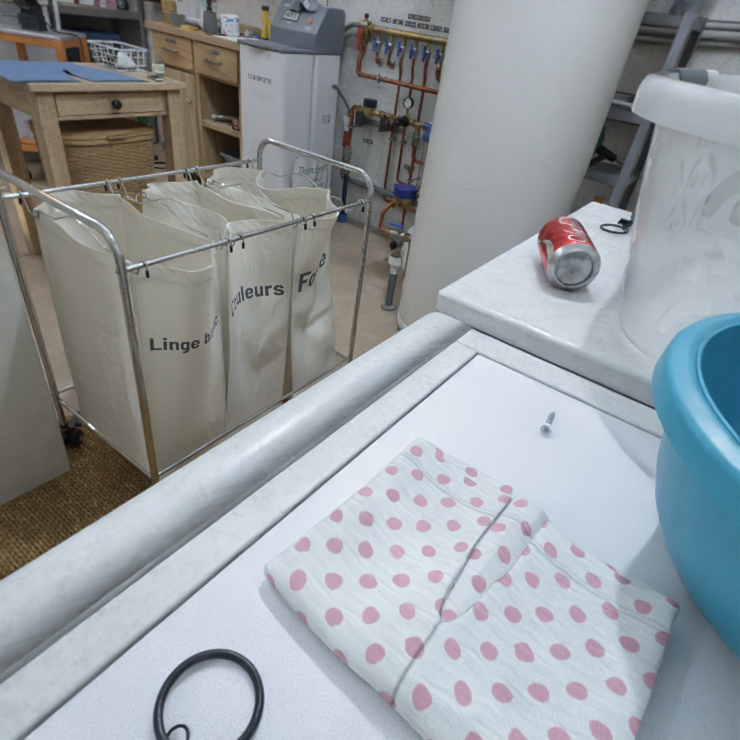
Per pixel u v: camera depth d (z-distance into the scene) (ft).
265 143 4.920
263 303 4.287
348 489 1.123
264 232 3.606
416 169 9.430
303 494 1.089
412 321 6.722
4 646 0.782
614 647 0.858
